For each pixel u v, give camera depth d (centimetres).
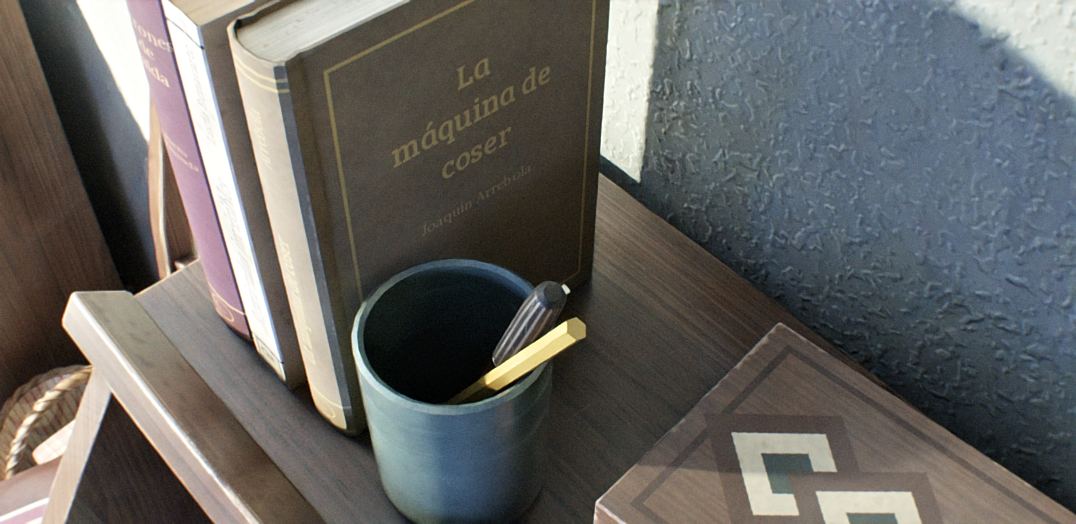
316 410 48.5
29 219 145.1
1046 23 35.7
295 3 35.3
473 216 44.2
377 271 41.9
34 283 151.9
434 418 37.7
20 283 150.0
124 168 150.0
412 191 40.5
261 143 36.0
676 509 37.7
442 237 43.5
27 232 146.1
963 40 38.8
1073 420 43.8
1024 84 37.7
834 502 37.9
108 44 125.0
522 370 37.2
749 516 37.5
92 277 159.2
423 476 41.0
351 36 33.9
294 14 34.8
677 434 39.7
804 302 53.7
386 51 35.4
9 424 152.1
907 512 37.6
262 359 50.0
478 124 40.9
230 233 43.4
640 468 38.7
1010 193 40.7
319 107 34.8
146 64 40.4
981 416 48.0
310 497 45.6
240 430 46.9
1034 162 39.1
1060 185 38.7
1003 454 48.1
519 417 39.2
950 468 38.8
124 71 125.2
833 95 45.2
